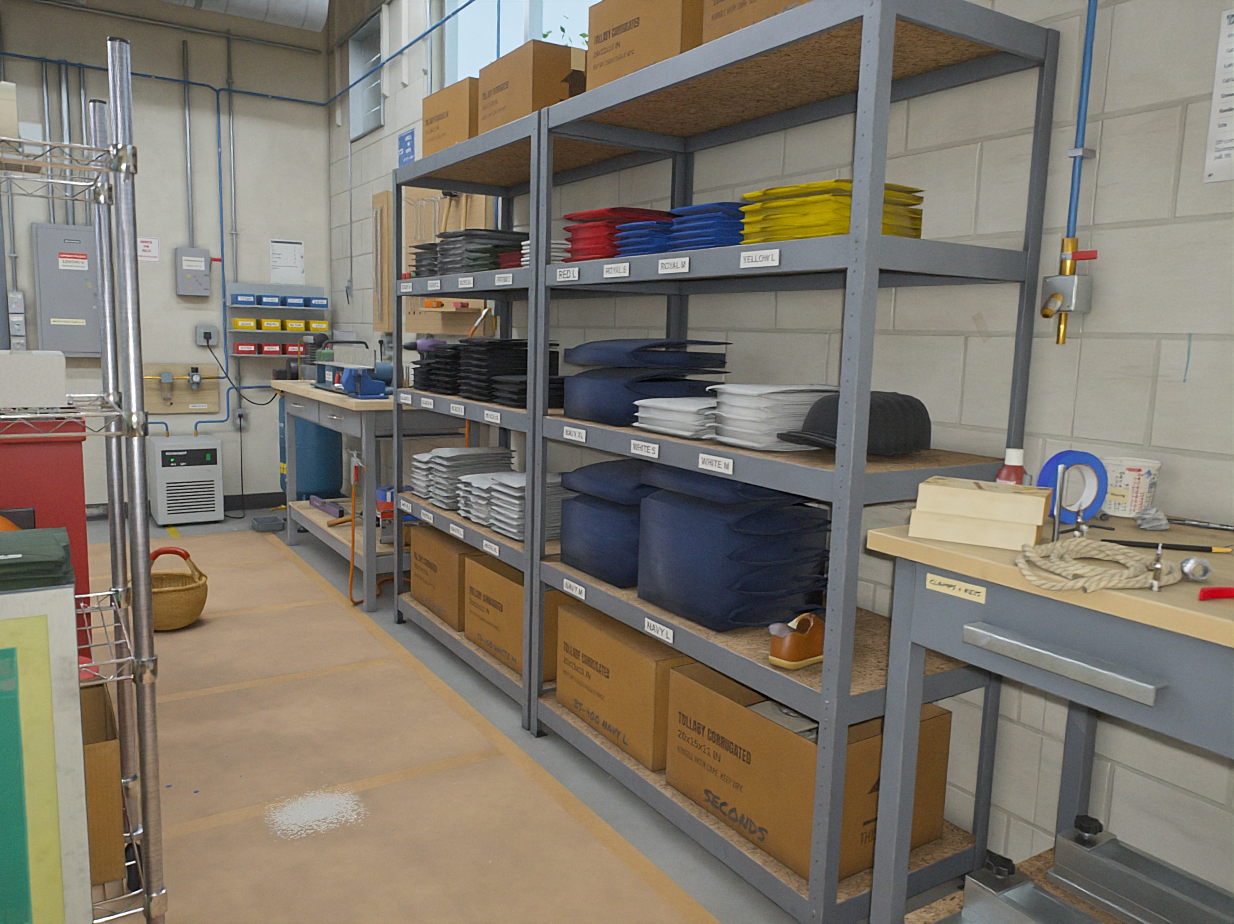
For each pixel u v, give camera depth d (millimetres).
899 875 1497
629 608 2268
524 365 3089
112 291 1794
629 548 2372
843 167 2268
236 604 3949
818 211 1741
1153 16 1636
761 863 1899
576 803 2355
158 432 5650
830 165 2303
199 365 5708
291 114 5819
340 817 2257
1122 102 1689
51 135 5162
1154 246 1654
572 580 2504
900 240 1623
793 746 1852
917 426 1851
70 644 1415
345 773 2480
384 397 3837
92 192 1755
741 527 2041
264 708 2886
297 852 2101
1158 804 1696
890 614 2210
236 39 5596
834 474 1665
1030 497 1320
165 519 5368
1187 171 1601
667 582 2196
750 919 1907
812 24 1656
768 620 2126
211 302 5714
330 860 2074
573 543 2573
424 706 2936
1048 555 1301
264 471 6017
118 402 1819
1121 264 1705
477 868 2059
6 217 5101
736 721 1997
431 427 3947
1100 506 1554
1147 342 1672
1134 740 1728
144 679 1481
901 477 1707
